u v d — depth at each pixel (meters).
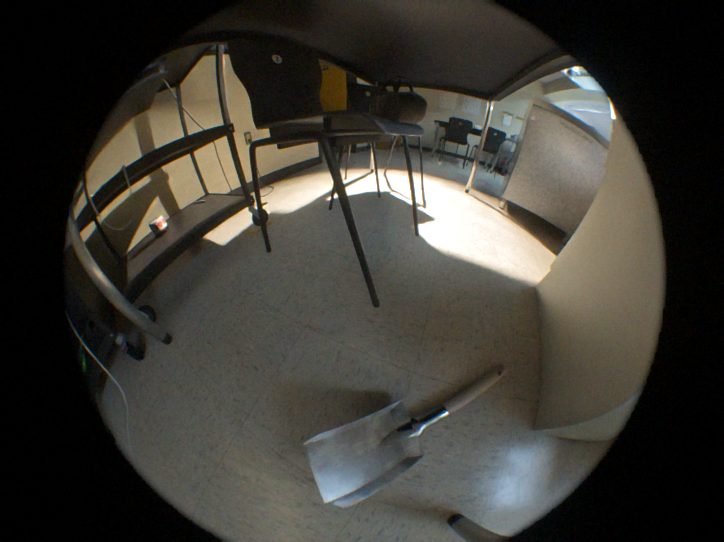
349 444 0.204
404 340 0.414
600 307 0.176
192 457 0.140
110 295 0.135
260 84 0.267
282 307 0.472
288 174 1.510
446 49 0.294
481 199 1.218
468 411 0.281
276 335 0.410
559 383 0.219
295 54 0.284
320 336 0.417
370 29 0.234
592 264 0.234
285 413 0.281
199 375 0.297
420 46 0.319
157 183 0.495
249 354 0.365
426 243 0.706
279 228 0.776
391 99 0.675
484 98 0.693
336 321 0.449
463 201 1.120
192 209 0.655
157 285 0.490
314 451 0.173
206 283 0.520
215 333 0.390
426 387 0.330
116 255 0.322
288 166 1.463
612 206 0.144
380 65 0.578
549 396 0.227
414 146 3.730
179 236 0.460
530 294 0.513
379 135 0.401
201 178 0.713
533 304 0.479
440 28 0.166
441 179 1.528
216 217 0.536
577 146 0.403
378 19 0.171
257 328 0.418
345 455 0.186
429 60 0.433
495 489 0.126
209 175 0.813
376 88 0.889
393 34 0.258
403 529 0.098
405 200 1.031
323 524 0.107
